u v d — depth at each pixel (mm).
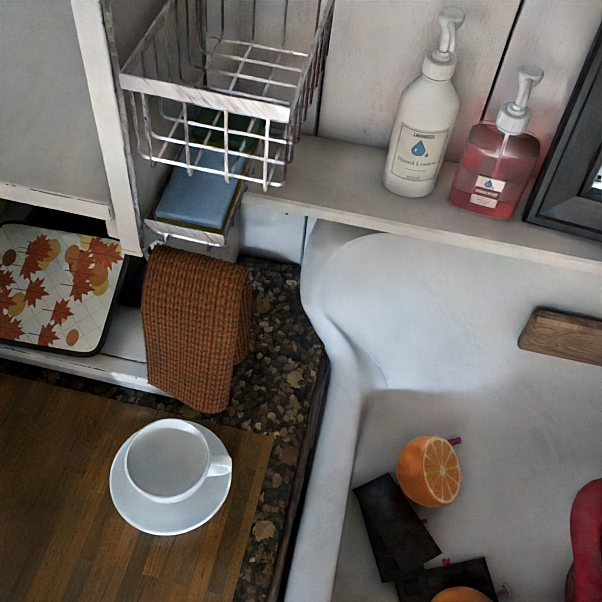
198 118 643
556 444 1008
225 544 763
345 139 841
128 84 440
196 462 794
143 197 552
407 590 875
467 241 751
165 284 551
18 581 726
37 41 671
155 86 436
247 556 758
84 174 555
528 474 1001
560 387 923
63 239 878
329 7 519
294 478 823
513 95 746
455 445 1021
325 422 868
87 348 828
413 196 778
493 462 1009
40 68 643
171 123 585
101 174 557
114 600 719
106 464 814
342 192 781
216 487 790
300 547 766
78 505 781
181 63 578
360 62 756
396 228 760
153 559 748
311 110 820
